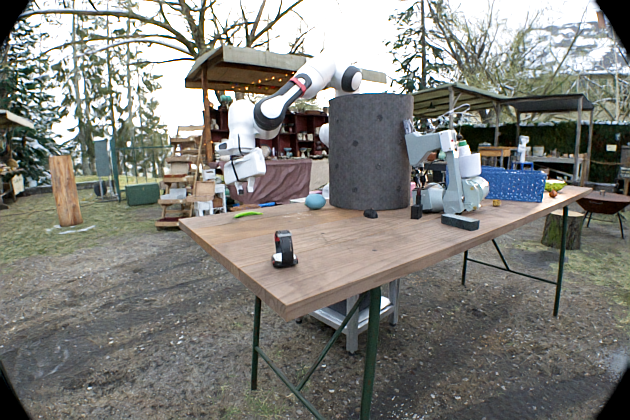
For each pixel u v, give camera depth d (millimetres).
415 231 789
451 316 1733
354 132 1023
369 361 661
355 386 1232
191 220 970
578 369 1186
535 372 1218
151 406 1109
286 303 433
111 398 1130
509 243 2997
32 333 1525
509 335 1508
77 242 3323
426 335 1565
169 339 1563
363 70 4337
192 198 3625
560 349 1345
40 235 3630
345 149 1054
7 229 3941
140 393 1173
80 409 1049
